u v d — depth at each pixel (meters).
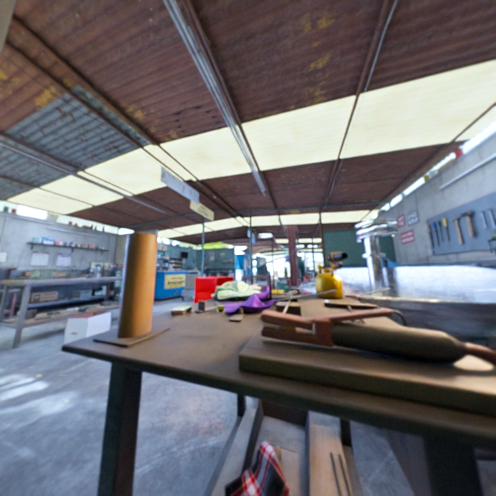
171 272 5.221
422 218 2.645
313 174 2.881
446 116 1.740
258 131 2.030
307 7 1.065
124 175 2.962
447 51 1.245
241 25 1.151
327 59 1.316
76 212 4.369
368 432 0.871
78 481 0.682
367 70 1.331
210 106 1.744
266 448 0.568
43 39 1.267
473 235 1.833
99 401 1.104
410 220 2.920
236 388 0.181
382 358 0.191
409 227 2.973
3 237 3.457
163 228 6.217
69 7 1.097
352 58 1.310
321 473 0.552
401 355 0.186
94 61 1.396
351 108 1.701
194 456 0.768
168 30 1.182
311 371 0.178
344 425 0.668
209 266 9.424
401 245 3.245
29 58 1.373
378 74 1.398
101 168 2.740
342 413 0.149
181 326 0.367
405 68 1.347
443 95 1.536
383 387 0.158
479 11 1.044
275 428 0.709
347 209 4.453
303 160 2.515
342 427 0.669
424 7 1.042
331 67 1.369
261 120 1.873
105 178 3.007
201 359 0.228
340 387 0.168
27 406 1.071
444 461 0.159
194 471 0.711
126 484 0.284
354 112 1.689
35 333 2.377
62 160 2.529
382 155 2.362
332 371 0.172
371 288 1.332
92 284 4.883
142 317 0.313
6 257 3.491
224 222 5.953
